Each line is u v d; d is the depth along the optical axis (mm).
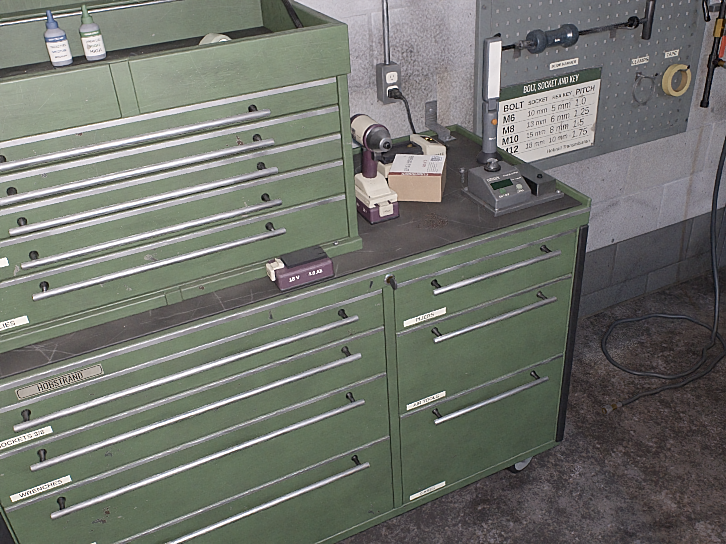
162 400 1444
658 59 2435
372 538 2074
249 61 1291
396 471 1865
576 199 1749
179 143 1321
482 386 1859
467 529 2082
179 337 1386
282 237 1510
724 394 2498
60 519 1466
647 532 2040
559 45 2153
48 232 1290
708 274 3141
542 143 2375
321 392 1623
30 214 1263
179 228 1352
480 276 1621
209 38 1397
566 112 2360
